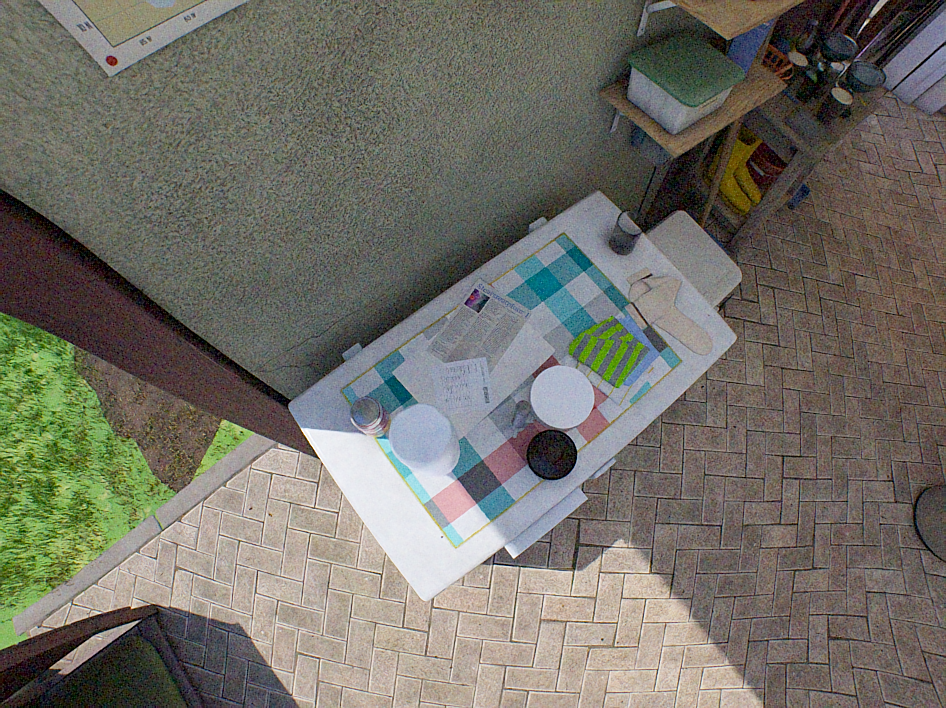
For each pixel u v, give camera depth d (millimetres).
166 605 1646
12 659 1084
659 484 1820
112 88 391
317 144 673
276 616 1660
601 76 987
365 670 1596
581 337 1099
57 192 428
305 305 993
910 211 2281
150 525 1758
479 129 897
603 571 1721
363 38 561
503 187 1137
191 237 641
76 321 552
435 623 1662
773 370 1963
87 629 1278
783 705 1494
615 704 1533
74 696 1434
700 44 926
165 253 623
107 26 350
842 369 1958
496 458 1026
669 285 1138
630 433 1041
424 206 997
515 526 981
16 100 353
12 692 1387
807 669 1533
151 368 753
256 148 601
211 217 641
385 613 1673
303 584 1710
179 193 562
